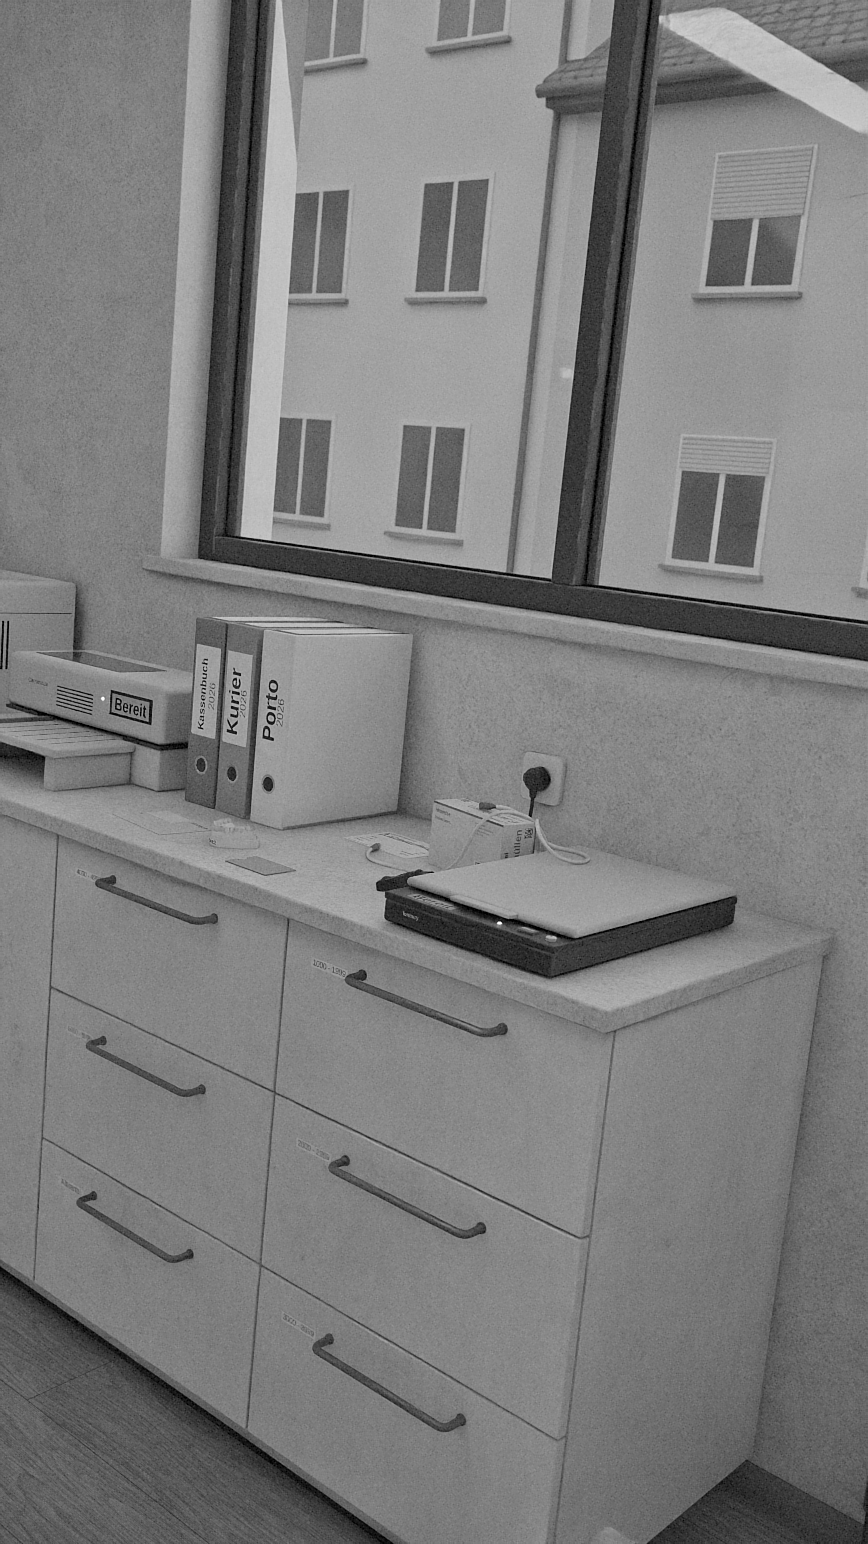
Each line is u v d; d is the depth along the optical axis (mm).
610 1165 1807
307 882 2139
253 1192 2176
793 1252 2231
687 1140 1944
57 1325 2594
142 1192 2349
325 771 2492
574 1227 1796
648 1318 1955
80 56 3099
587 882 2056
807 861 2166
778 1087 2120
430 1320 1964
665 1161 1910
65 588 3176
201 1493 2207
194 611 3005
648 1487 2046
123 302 3073
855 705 2100
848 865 2125
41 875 2463
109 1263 2420
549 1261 1825
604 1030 1722
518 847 2194
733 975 1931
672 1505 2113
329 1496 2207
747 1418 2253
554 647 2430
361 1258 2039
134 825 2378
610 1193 1820
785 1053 2116
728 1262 2104
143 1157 2341
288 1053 2104
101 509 3175
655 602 2411
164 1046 2286
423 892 1976
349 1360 2070
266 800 2453
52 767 2557
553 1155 1809
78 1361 2497
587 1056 1764
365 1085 2009
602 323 2437
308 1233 2105
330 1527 2162
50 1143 2506
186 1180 2275
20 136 3253
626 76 2374
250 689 2457
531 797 2444
